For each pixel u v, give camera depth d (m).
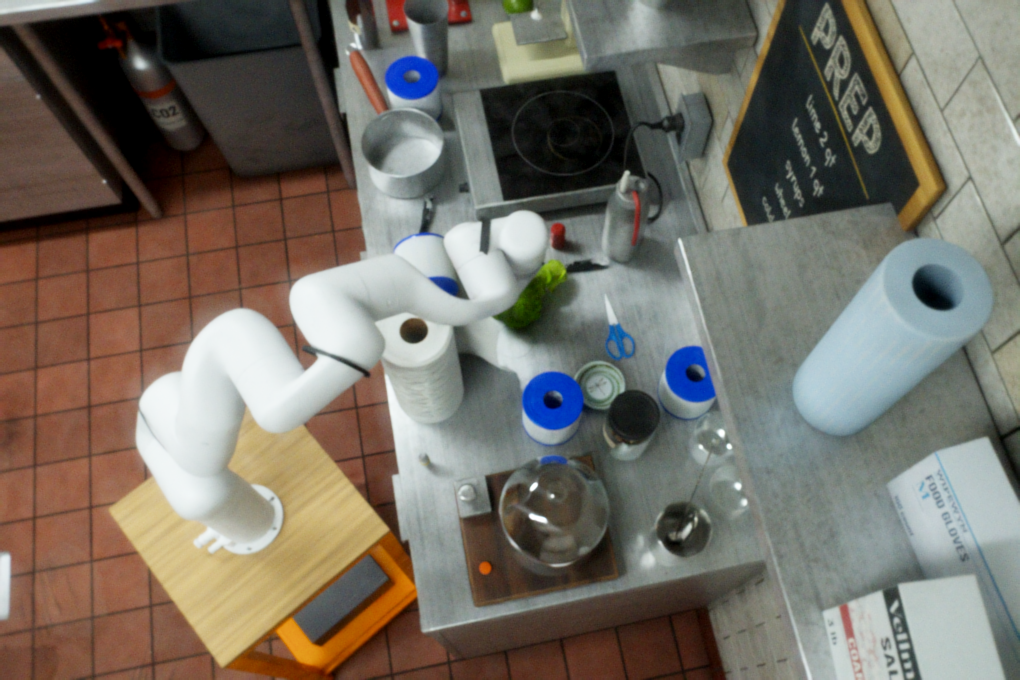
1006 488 0.712
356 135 1.814
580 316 1.676
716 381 0.871
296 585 1.522
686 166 1.698
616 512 1.535
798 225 0.929
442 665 2.276
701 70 1.374
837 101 1.023
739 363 0.865
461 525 1.471
